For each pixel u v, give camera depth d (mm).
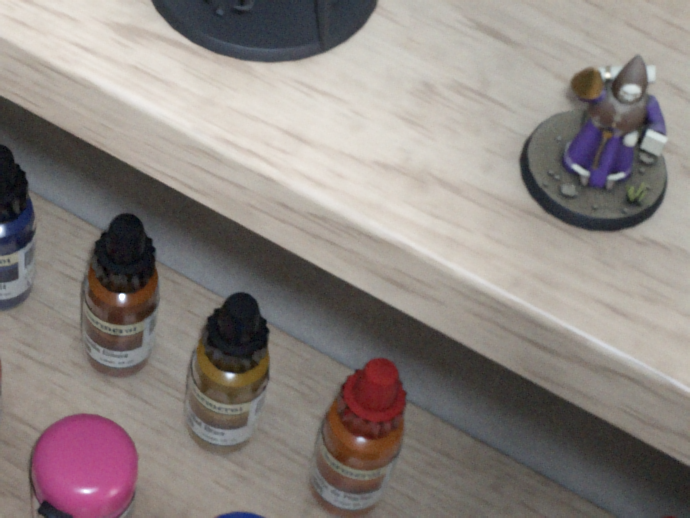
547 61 354
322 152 342
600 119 321
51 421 605
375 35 358
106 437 553
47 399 609
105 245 566
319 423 603
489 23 360
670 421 320
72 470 546
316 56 355
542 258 327
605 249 329
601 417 331
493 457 595
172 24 359
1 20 362
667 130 344
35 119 627
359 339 603
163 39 358
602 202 331
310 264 589
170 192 609
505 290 324
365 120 346
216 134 344
